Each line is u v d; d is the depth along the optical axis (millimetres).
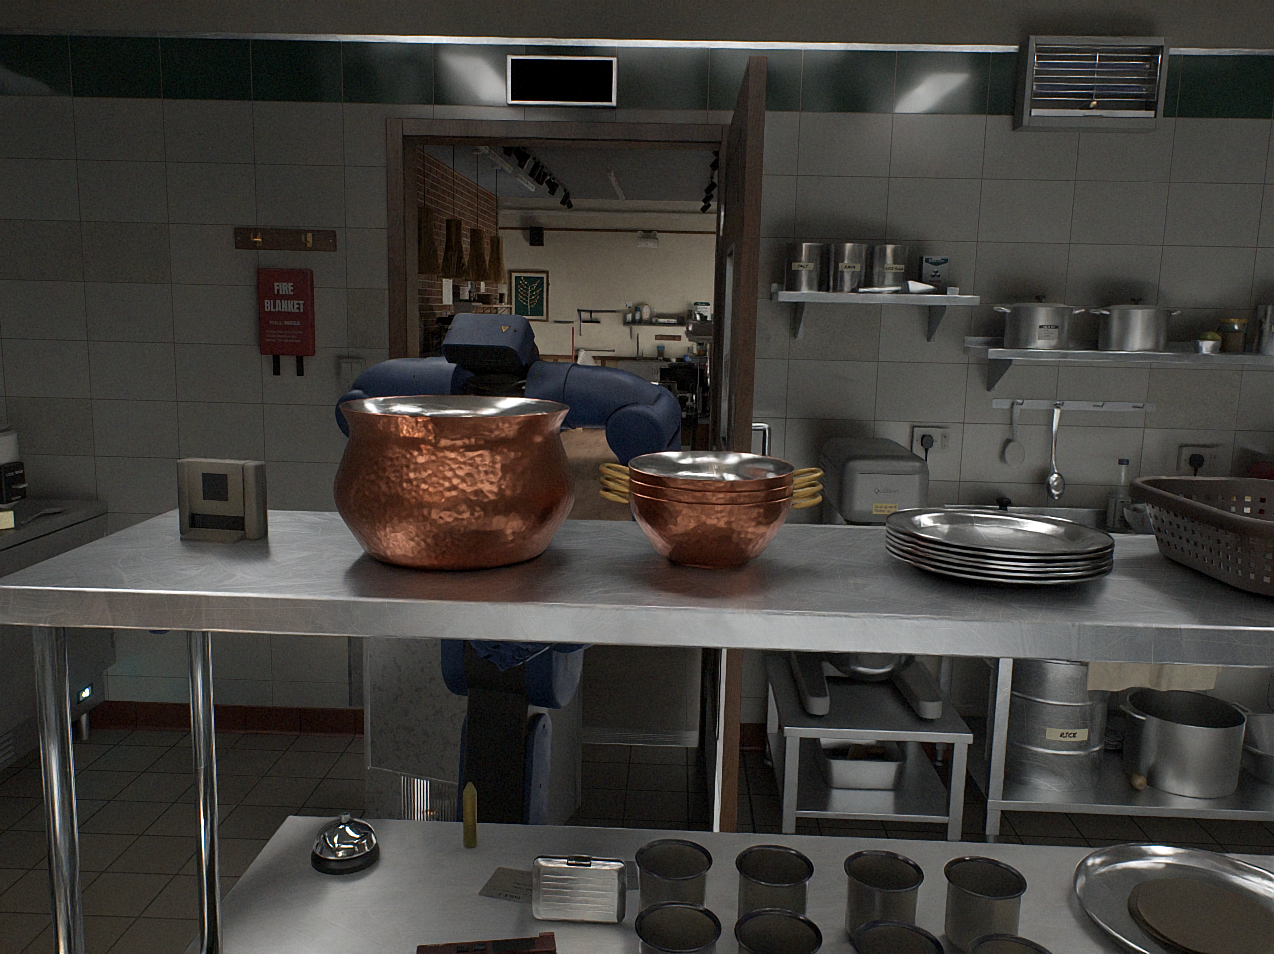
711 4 3339
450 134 3414
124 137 3463
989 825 3036
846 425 3530
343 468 832
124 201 3496
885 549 936
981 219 3410
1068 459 3522
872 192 3409
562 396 1545
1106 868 1355
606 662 4604
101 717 3782
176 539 908
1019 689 3101
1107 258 3416
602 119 3402
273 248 3485
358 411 803
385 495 790
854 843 1407
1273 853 3098
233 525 913
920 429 3488
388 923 1201
